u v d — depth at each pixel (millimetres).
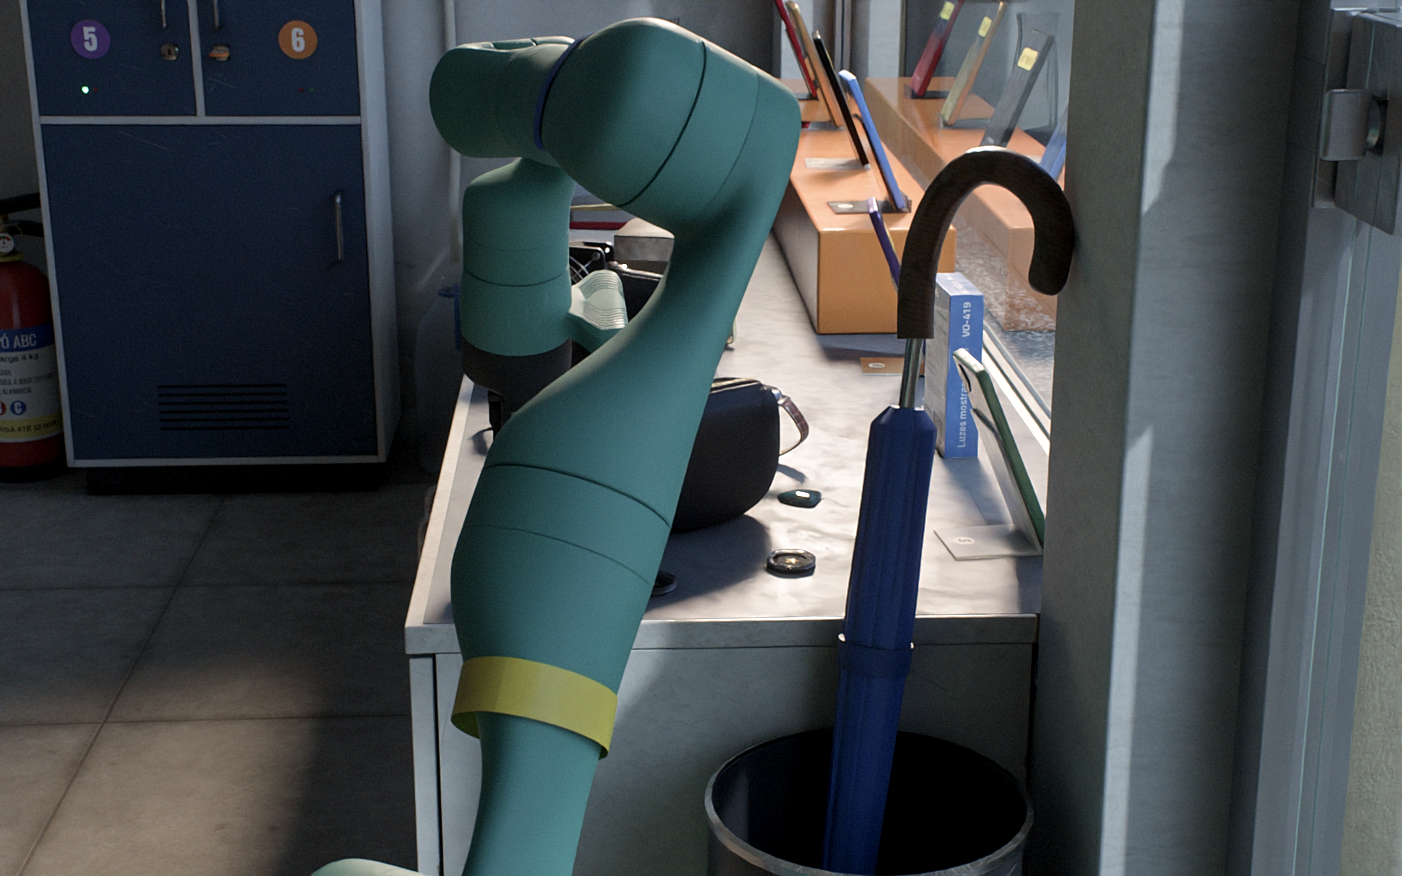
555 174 1299
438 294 3371
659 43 955
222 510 3237
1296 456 1089
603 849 1396
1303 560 1106
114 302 3185
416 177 3430
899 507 1298
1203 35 1065
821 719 1374
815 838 1388
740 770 1334
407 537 3115
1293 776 1144
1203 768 1190
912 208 2146
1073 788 1262
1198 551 1150
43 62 3074
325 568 2991
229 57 3318
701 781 1384
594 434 908
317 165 3134
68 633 2763
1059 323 1280
